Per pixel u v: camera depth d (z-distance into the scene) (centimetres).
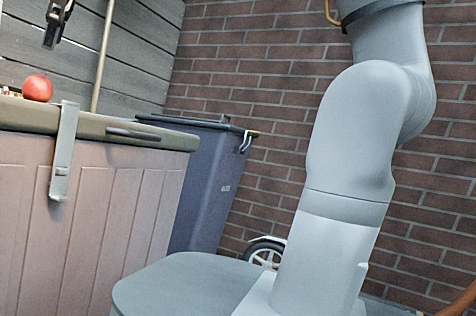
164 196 103.1
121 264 96.6
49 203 69.3
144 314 48.5
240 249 184.8
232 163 157.6
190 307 52.8
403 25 46.9
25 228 67.0
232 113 182.4
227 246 188.7
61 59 140.0
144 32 172.8
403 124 44.1
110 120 74.9
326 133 48.3
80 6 141.9
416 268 143.9
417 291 144.2
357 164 45.4
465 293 117.1
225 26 181.4
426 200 140.7
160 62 189.3
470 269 134.6
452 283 137.9
